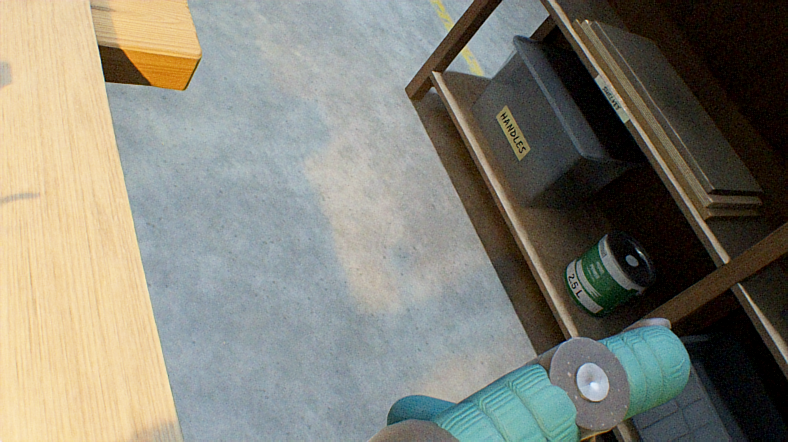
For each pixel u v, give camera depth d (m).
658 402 0.125
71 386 0.323
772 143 1.506
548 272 1.632
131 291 0.371
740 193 1.397
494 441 0.103
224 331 1.207
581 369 0.115
